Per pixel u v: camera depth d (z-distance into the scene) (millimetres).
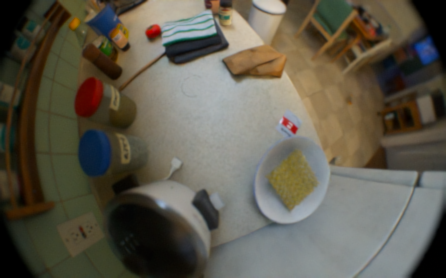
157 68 365
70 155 207
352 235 139
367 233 114
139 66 367
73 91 253
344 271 86
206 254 170
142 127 346
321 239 186
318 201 249
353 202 212
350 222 170
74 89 258
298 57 1361
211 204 278
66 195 156
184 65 365
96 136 177
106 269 142
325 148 1252
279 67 332
